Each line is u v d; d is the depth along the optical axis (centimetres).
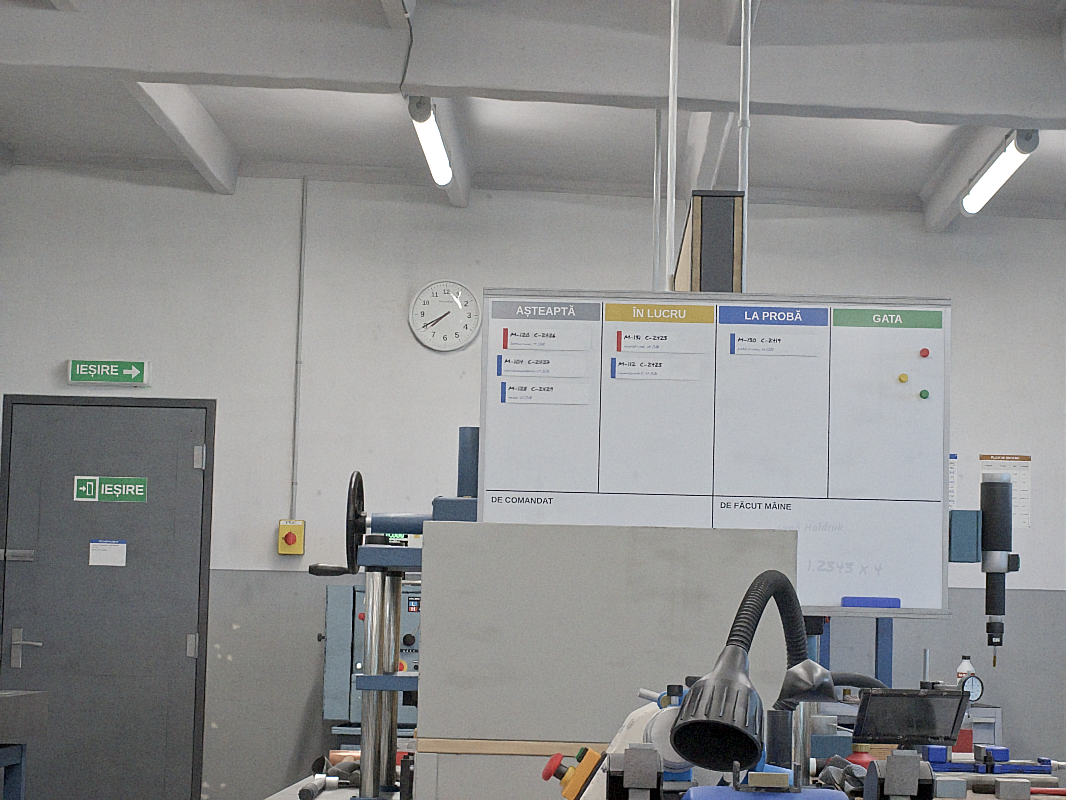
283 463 1007.3
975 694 547.4
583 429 470.7
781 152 933.9
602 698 338.1
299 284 1014.1
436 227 1015.0
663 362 471.4
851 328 471.4
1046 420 1001.7
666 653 338.5
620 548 340.0
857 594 466.6
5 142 1001.7
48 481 1008.9
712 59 710.7
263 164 1015.2
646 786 237.9
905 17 710.3
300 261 1013.4
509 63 712.2
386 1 684.1
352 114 909.5
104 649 1002.0
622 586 339.5
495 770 337.8
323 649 999.8
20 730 791.6
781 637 338.4
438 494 1004.6
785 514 468.3
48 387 1012.5
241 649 1000.5
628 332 472.1
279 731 997.1
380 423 1007.9
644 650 338.6
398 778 536.4
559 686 338.4
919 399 469.8
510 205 1015.2
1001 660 993.1
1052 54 708.6
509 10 713.2
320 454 1007.3
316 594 1001.9
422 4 714.0
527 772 337.6
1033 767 511.5
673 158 591.8
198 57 714.4
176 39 714.9
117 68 715.4
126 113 931.8
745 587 339.1
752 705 254.7
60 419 1011.3
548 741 337.9
